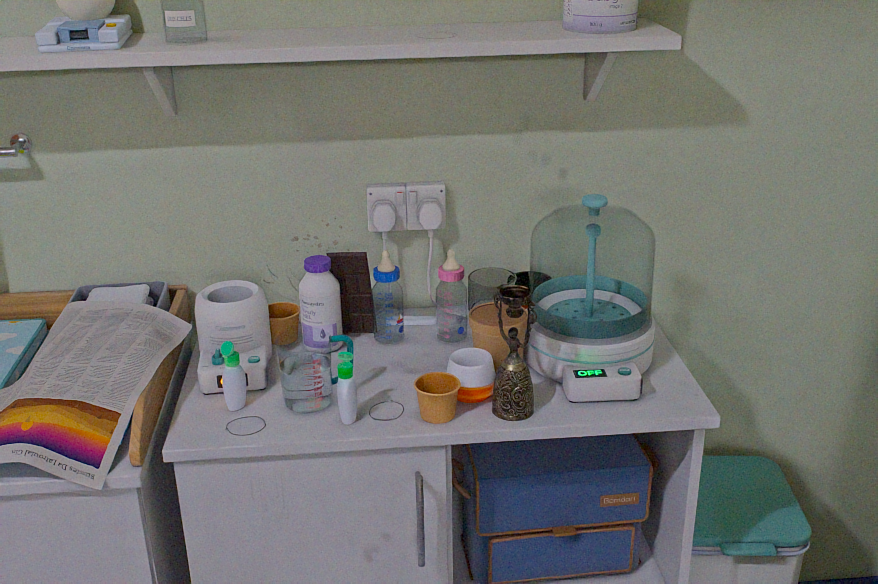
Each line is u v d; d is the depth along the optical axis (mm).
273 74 1696
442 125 1760
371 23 1676
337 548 1550
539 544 1706
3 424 1384
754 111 1801
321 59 1496
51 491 1376
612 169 1823
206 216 1789
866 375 2061
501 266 1883
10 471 1392
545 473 1646
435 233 1843
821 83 1791
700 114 1794
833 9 1737
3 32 1628
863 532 2235
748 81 1777
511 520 1676
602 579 1755
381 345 1738
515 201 1831
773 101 1797
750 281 1945
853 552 2257
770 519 1827
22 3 1612
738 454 2115
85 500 1401
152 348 1544
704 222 1884
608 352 1549
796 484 2162
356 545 1551
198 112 1711
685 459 1595
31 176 1731
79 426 1388
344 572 1570
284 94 1712
